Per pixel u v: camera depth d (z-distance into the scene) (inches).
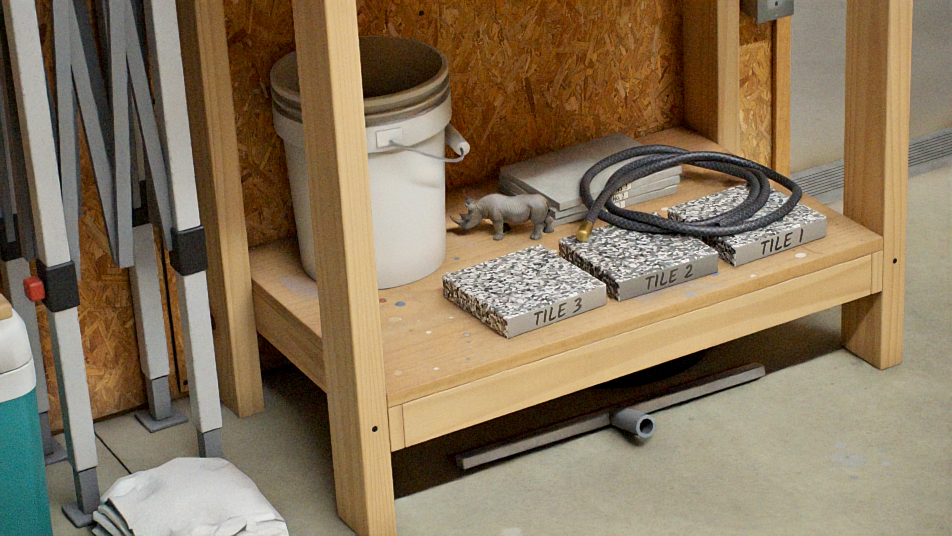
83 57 111.60
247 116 126.13
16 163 114.61
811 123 159.49
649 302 120.69
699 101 138.25
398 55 125.72
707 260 122.56
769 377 129.43
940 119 158.98
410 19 128.90
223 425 127.84
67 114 111.72
